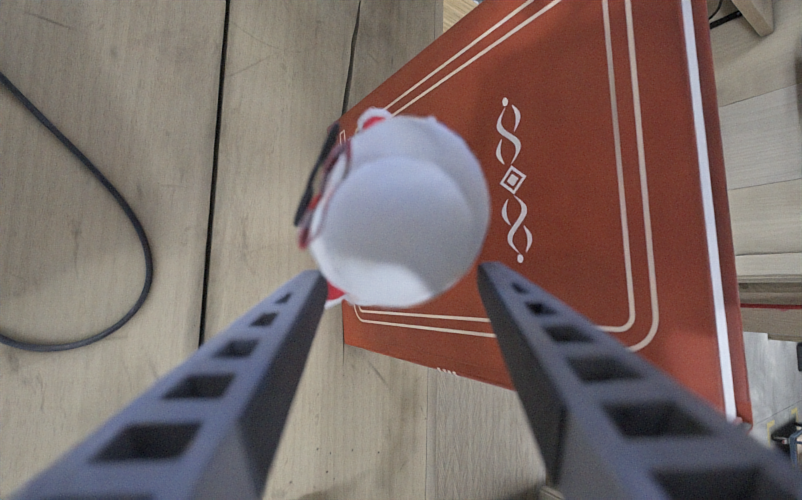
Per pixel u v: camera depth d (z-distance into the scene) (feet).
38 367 0.849
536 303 0.243
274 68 1.194
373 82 1.395
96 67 0.944
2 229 0.833
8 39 0.859
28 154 0.864
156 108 1.009
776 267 4.120
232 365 0.186
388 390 1.340
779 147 4.217
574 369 0.184
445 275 0.186
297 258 1.193
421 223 0.171
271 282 1.143
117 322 0.924
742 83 4.528
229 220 1.091
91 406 0.894
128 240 0.956
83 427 0.884
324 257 0.253
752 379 12.196
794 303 7.922
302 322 0.239
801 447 12.675
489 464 5.655
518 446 6.024
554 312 0.229
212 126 1.082
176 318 1.001
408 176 0.178
